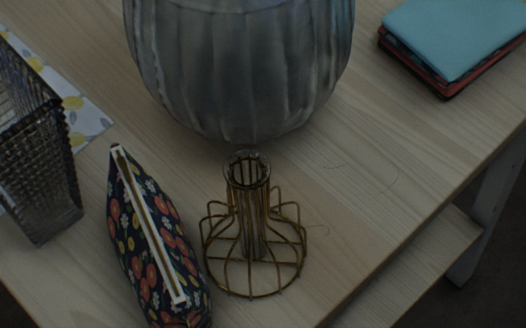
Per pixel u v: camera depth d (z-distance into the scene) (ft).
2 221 3.025
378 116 3.232
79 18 3.578
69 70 3.416
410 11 3.290
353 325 4.511
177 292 2.376
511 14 3.265
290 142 3.178
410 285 4.631
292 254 2.914
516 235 5.823
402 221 2.971
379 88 3.308
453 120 3.210
